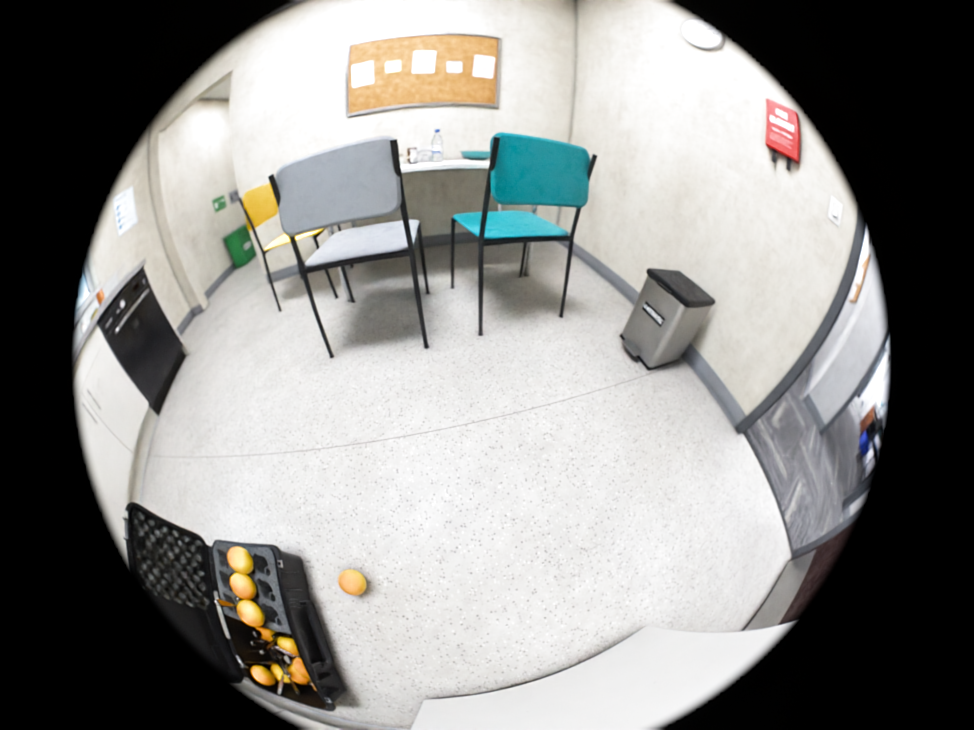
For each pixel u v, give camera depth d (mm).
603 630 361
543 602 456
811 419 705
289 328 1212
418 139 1286
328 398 902
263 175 1012
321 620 343
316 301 1400
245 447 694
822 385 612
